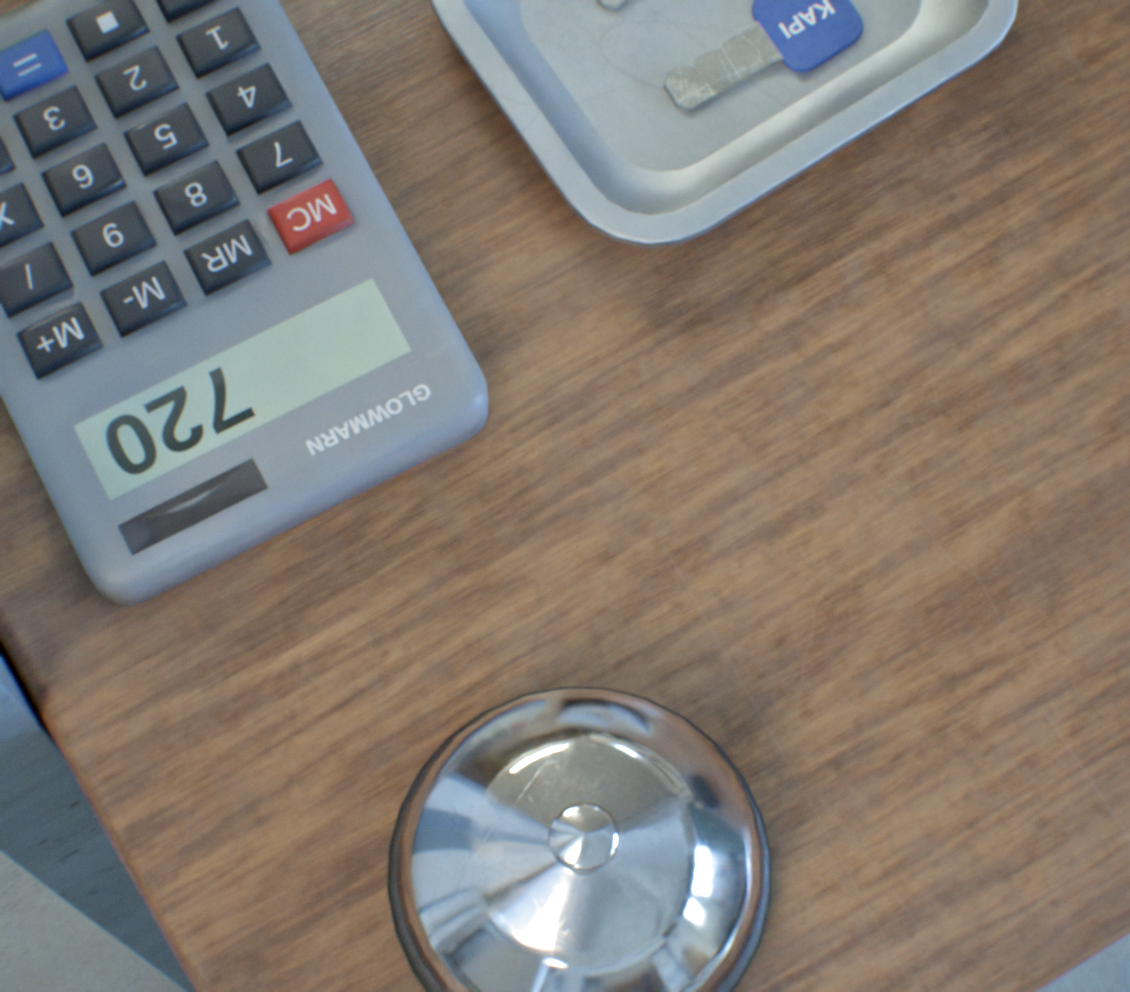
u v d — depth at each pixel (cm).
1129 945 155.0
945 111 70.5
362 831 66.0
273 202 68.0
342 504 67.9
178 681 66.8
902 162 70.1
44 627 67.1
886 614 67.3
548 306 69.1
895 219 69.7
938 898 65.7
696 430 68.4
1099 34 71.0
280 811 66.1
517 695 66.8
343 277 67.4
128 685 66.8
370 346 66.9
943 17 70.4
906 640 67.2
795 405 68.6
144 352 66.9
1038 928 65.6
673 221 68.0
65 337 66.8
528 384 68.6
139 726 66.5
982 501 68.0
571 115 69.8
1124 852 66.0
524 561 67.6
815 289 69.3
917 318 69.1
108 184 67.9
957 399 68.6
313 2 71.0
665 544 67.7
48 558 67.5
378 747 66.5
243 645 67.0
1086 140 70.3
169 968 109.3
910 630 67.3
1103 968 154.7
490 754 62.0
